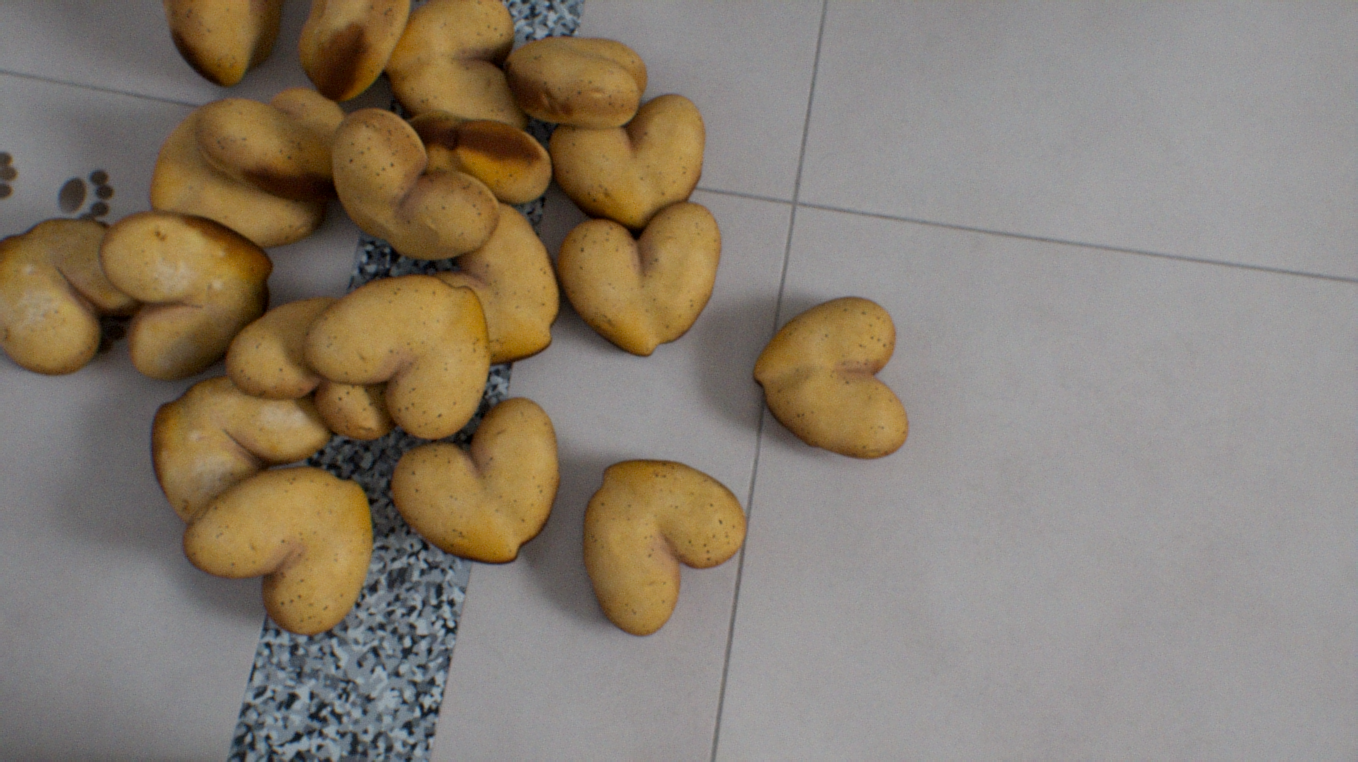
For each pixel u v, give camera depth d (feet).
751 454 2.646
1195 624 2.563
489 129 2.524
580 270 2.581
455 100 2.695
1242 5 2.917
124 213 2.776
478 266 2.591
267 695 2.517
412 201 2.451
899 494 2.626
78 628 2.550
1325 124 2.842
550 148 2.706
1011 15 2.912
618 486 2.482
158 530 2.600
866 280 2.748
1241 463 2.647
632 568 2.433
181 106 2.842
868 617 2.561
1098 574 2.586
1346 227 2.781
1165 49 2.890
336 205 2.786
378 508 2.613
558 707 2.512
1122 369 2.698
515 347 2.584
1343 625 2.565
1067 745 2.501
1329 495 2.632
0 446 2.644
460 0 2.742
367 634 2.547
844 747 2.496
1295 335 2.719
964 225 2.781
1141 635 2.556
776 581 2.578
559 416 2.665
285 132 2.527
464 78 2.702
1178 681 2.534
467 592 2.569
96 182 2.792
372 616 2.556
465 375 2.439
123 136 2.822
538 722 2.505
